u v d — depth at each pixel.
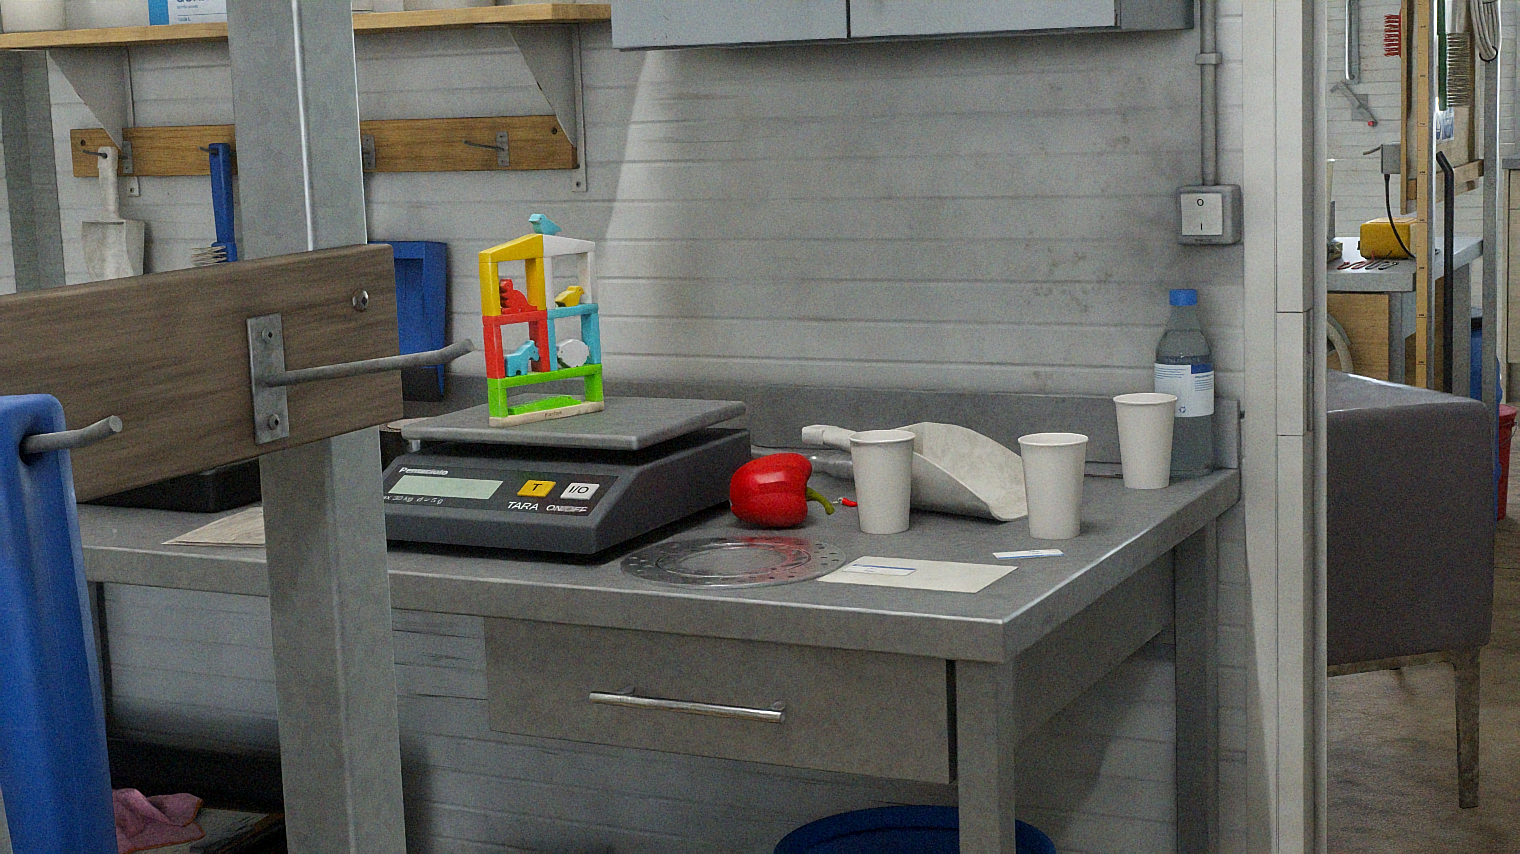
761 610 2.055
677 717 2.144
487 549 2.323
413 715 3.221
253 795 3.114
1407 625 3.880
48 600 0.647
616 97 2.915
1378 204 9.105
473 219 3.045
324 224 0.882
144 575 2.392
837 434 2.524
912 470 2.395
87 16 3.298
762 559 2.225
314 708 0.911
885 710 2.041
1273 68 2.524
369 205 3.121
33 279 3.405
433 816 3.232
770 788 2.969
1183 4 2.518
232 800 3.098
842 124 2.776
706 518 2.438
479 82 3.007
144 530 2.495
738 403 2.483
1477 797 3.992
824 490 2.571
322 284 0.853
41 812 0.649
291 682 0.915
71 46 3.132
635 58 2.894
